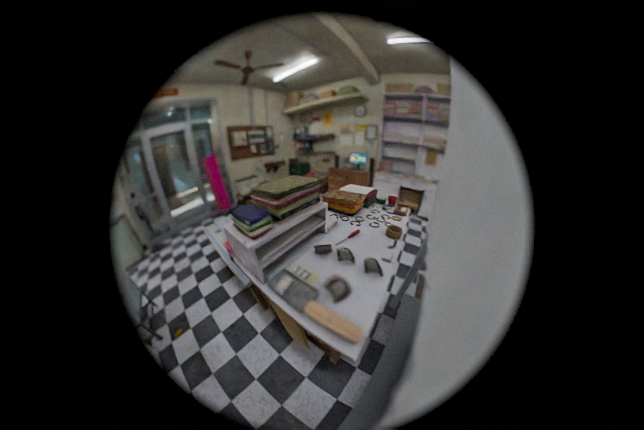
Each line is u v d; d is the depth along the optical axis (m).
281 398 0.524
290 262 0.642
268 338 0.883
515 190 0.073
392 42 0.977
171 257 1.570
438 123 1.802
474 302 0.104
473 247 0.157
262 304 1.040
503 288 0.069
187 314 0.919
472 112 0.166
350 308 0.447
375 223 0.957
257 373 0.648
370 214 1.081
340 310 0.442
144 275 1.165
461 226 0.230
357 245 0.751
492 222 0.117
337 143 3.346
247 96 2.409
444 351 0.117
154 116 1.321
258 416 0.396
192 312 0.951
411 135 2.291
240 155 2.899
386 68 1.727
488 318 0.074
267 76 2.074
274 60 1.544
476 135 0.176
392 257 0.658
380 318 1.013
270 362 0.729
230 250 0.879
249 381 0.589
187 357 0.598
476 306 0.099
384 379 0.489
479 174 0.172
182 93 1.336
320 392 0.573
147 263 1.372
